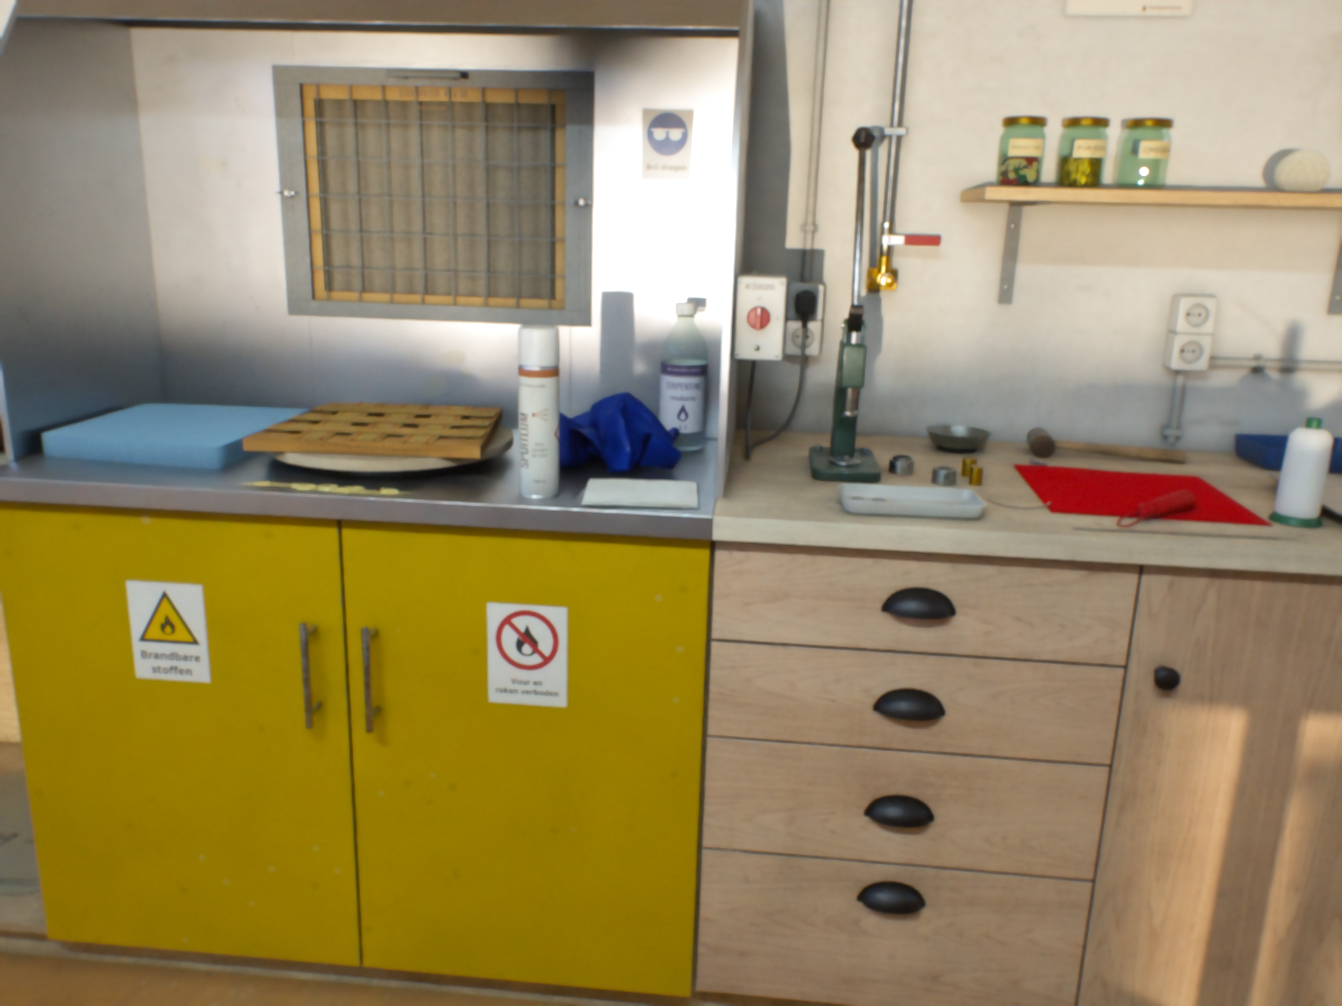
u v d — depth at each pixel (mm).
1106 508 1565
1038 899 1606
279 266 1988
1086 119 1733
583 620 1564
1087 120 1733
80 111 1782
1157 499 1529
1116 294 1963
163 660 1649
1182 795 1541
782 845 1626
